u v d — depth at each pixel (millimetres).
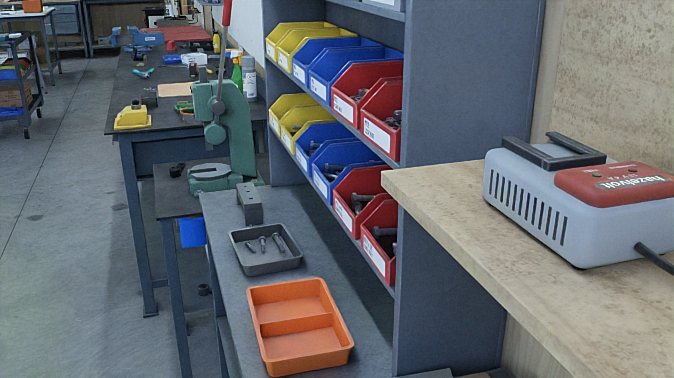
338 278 1381
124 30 9912
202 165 2203
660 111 606
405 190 678
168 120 2562
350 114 1023
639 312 450
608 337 421
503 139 626
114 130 2428
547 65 805
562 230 510
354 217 1070
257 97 2939
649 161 629
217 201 1798
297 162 1480
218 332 2019
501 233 576
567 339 420
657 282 490
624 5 635
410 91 776
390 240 1039
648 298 468
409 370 961
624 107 654
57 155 4951
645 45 614
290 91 1801
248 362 1102
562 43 742
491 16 771
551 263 521
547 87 811
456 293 930
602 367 391
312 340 1159
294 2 1705
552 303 463
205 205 1771
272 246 1522
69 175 4513
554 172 559
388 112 978
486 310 963
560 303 463
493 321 977
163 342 2603
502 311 976
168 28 5386
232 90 2043
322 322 1190
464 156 839
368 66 1117
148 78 3343
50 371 2417
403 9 772
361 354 1124
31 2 7177
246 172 2170
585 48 703
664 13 585
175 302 2072
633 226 495
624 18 637
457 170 737
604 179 507
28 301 2900
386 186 724
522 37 796
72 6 8948
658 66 601
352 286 1349
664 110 601
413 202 650
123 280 3088
